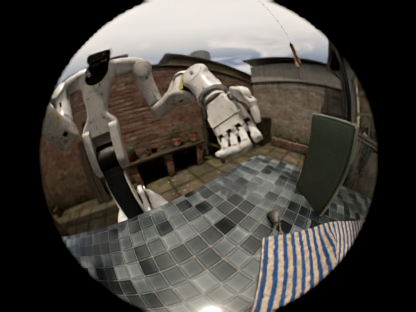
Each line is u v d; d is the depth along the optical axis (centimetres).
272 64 257.5
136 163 126.7
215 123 20.3
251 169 35.0
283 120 246.9
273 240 11.7
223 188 27.8
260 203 21.1
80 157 75.3
